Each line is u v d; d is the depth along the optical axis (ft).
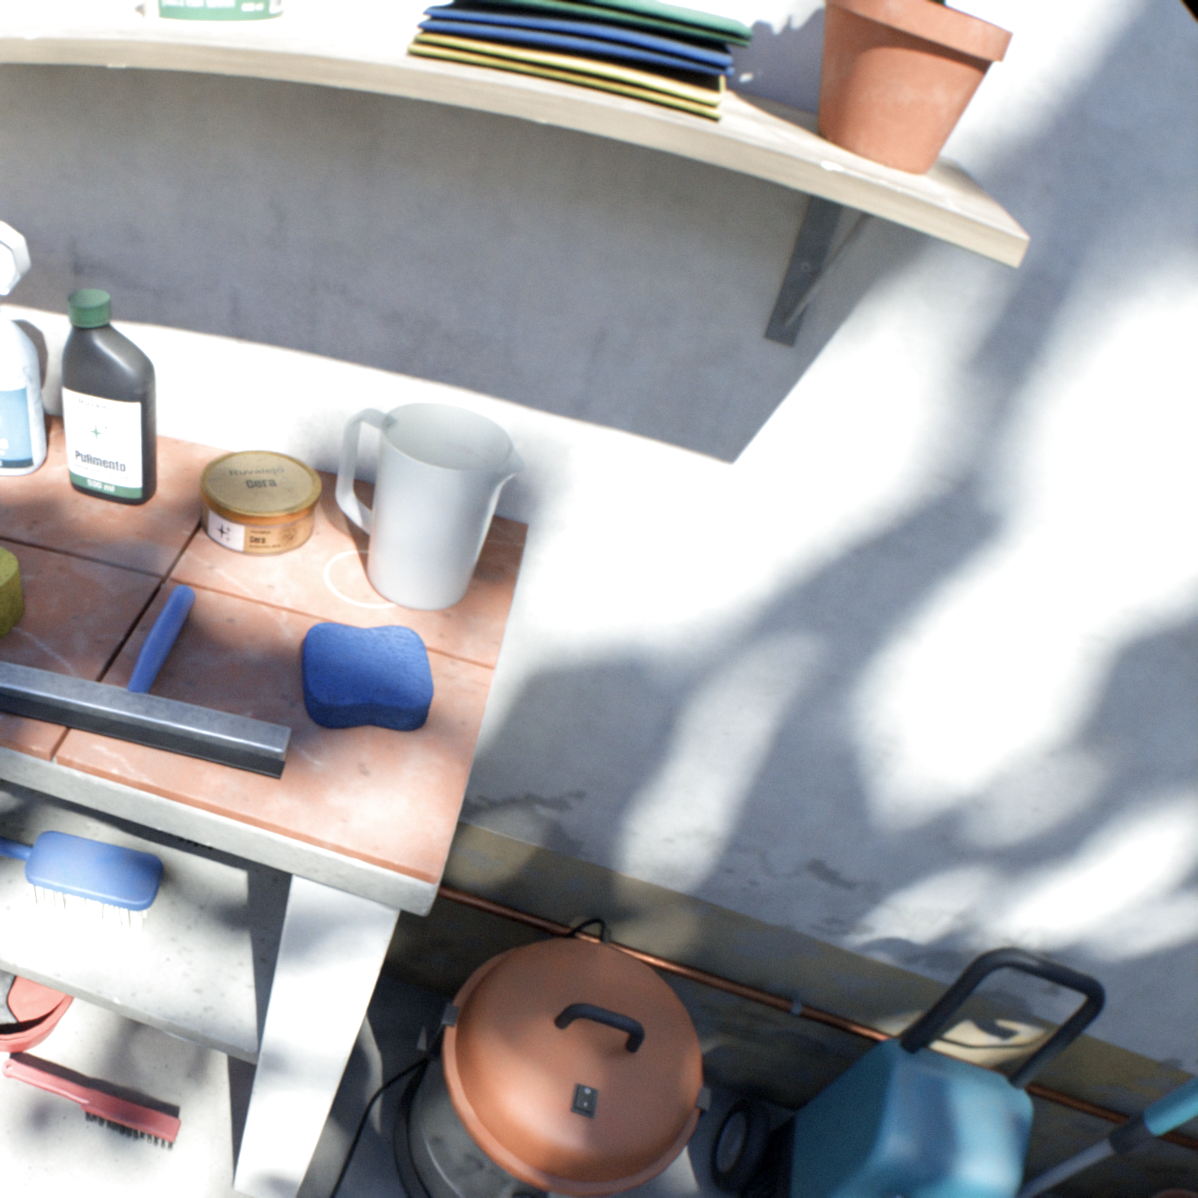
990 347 1.996
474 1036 3.696
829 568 2.697
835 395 2.318
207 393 3.218
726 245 2.176
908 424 2.264
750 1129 4.260
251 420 3.232
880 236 1.957
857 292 2.090
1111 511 2.090
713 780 3.501
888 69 1.375
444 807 2.373
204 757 2.453
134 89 2.500
